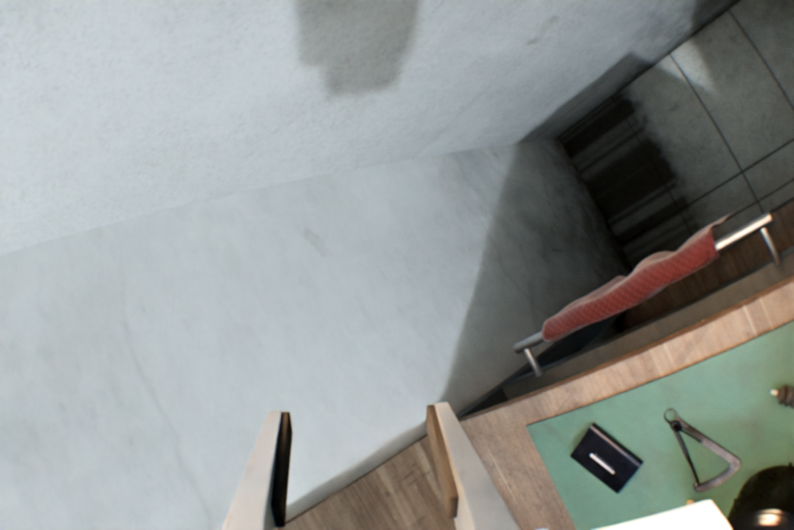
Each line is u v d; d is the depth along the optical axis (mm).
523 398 628
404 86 695
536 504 650
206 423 592
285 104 590
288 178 794
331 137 736
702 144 1100
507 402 661
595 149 1312
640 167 1236
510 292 994
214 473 571
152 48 385
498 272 997
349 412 707
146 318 599
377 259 844
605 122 1269
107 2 308
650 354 492
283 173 768
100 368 542
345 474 665
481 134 1047
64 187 485
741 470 433
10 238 496
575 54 855
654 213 1242
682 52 1063
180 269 651
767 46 904
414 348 813
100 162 488
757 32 910
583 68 942
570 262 1157
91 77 370
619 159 1272
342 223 833
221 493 565
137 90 423
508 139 1171
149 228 646
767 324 395
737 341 421
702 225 1156
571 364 715
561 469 602
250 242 726
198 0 363
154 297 616
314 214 809
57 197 492
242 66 480
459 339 873
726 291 533
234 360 645
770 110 949
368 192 892
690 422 469
